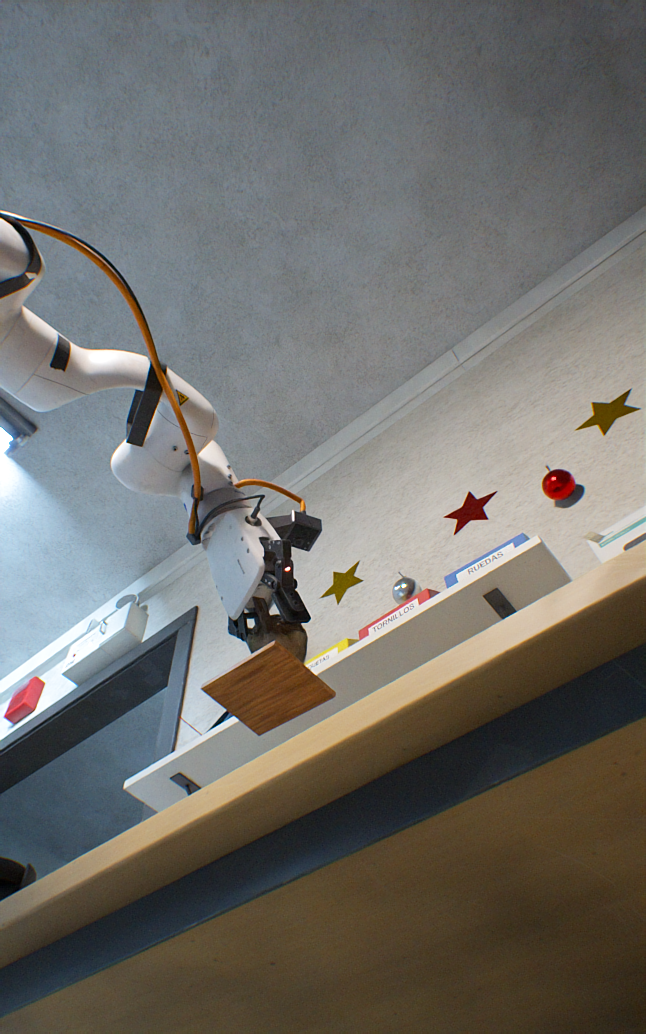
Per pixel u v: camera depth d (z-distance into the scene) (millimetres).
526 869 438
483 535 1448
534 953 493
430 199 1841
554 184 1821
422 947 489
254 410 2161
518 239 1893
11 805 3215
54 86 1708
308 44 1661
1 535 2414
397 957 496
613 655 341
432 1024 552
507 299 1978
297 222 1872
